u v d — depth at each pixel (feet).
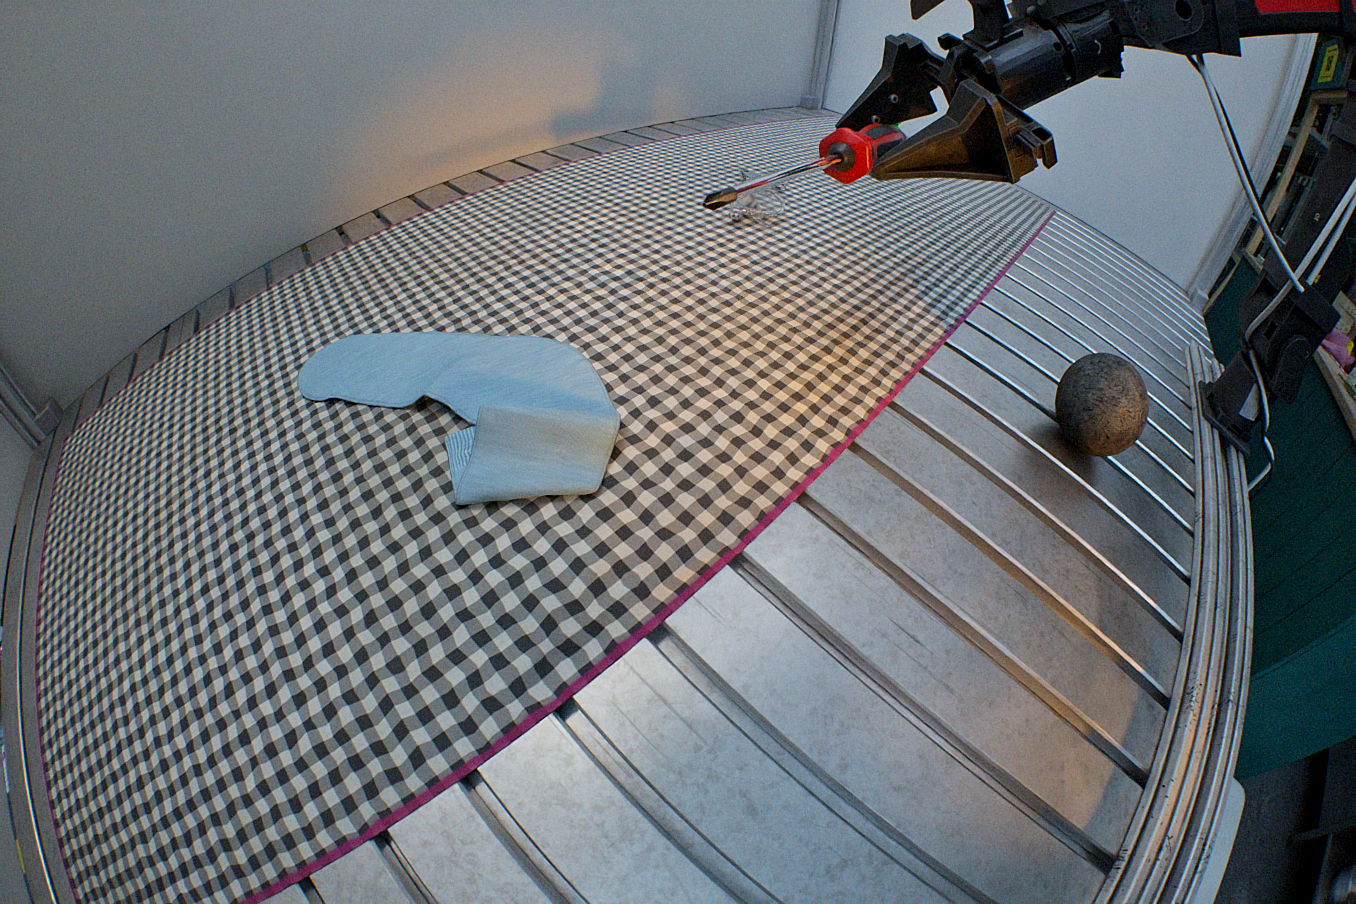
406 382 0.896
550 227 1.362
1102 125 1.655
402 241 1.333
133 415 0.806
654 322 1.052
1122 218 1.853
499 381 0.904
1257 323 0.650
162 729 0.382
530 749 0.504
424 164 1.580
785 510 0.754
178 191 0.894
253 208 1.161
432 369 0.919
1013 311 1.221
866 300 1.165
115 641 0.440
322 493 0.719
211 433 0.787
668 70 2.060
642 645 0.606
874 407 0.911
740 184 0.539
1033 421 0.917
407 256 1.262
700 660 0.599
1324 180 0.329
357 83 1.175
